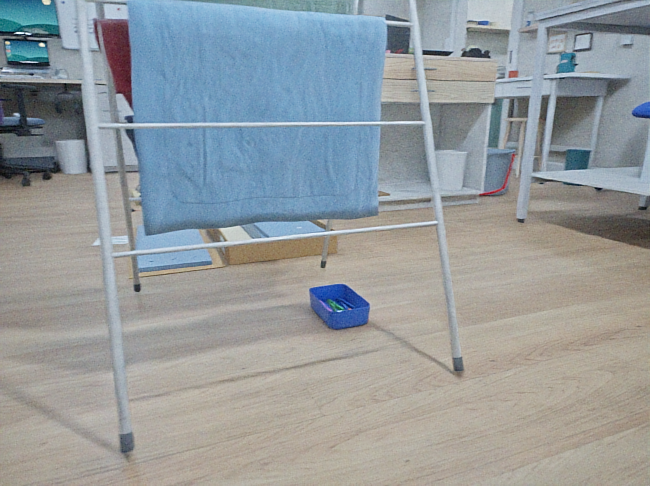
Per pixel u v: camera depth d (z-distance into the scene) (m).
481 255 1.658
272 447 0.708
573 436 0.733
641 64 3.079
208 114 0.802
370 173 0.955
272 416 0.780
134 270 1.259
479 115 2.514
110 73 0.974
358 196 0.954
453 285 1.371
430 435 0.734
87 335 1.063
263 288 1.347
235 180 0.851
